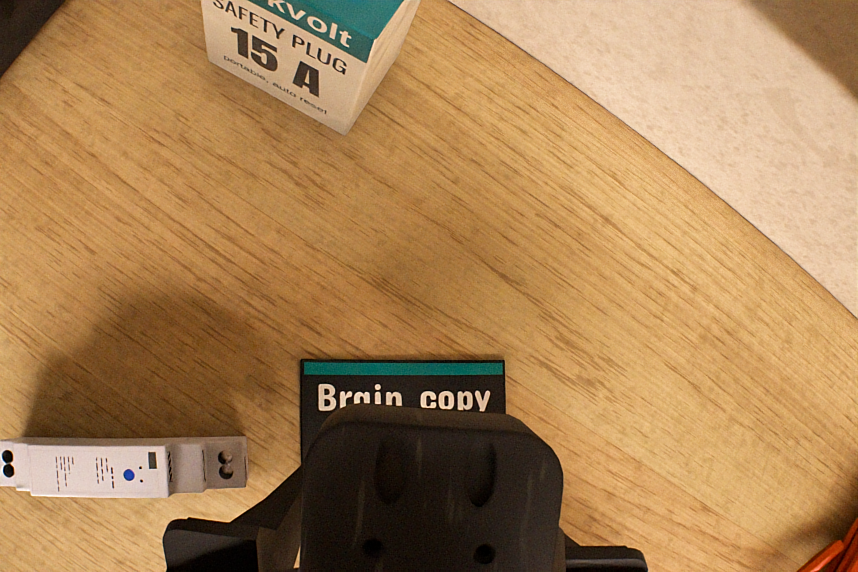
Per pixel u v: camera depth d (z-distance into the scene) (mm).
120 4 319
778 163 318
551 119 355
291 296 316
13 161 297
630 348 346
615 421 339
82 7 314
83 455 223
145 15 320
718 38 273
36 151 300
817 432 363
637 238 355
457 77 348
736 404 354
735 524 344
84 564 279
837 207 315
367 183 331
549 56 353
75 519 281
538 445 133
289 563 247
